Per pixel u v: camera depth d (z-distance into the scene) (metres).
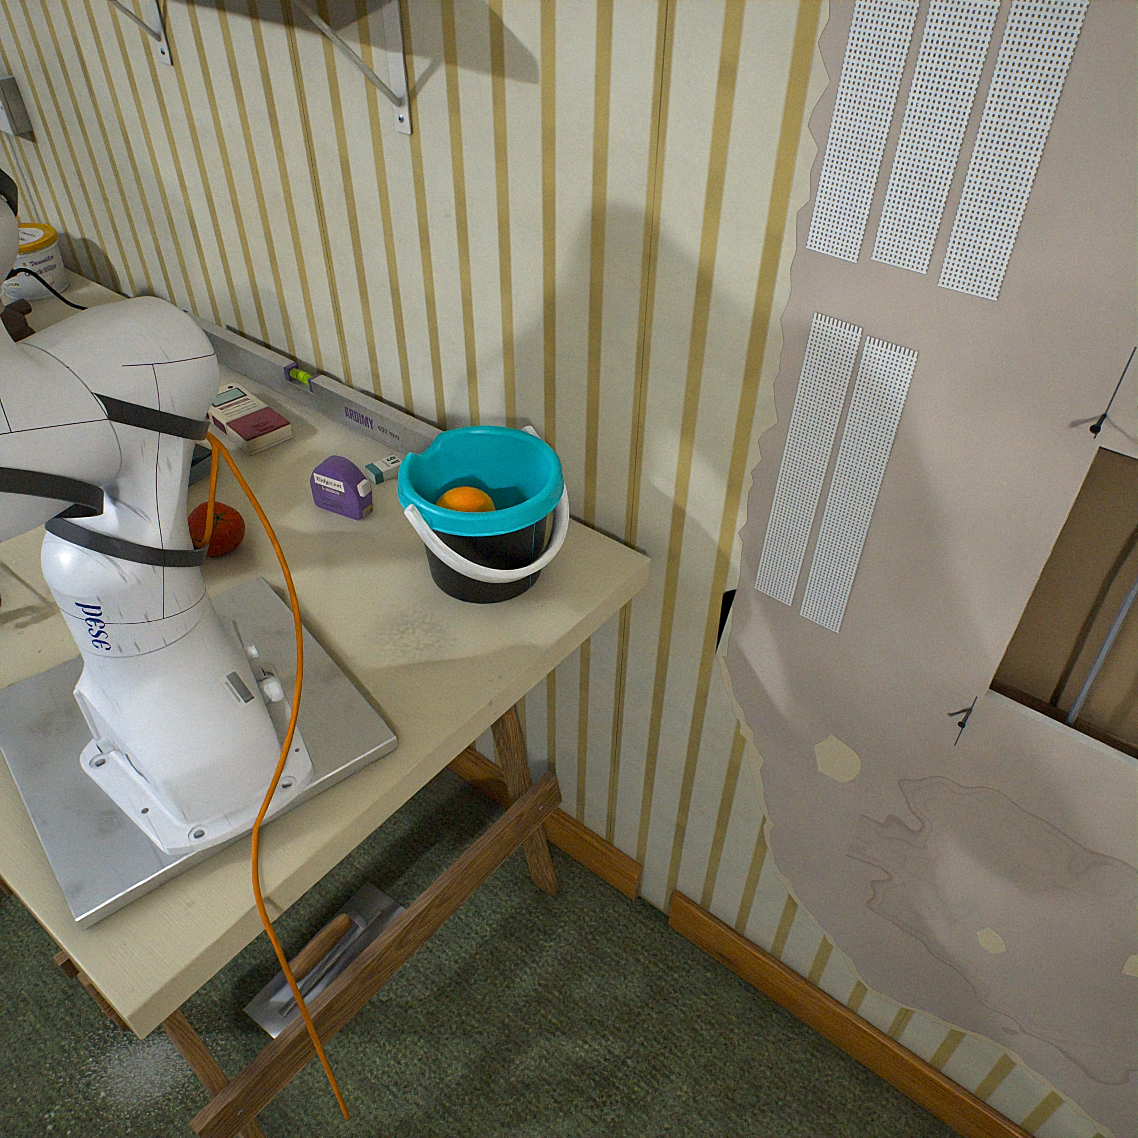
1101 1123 1.154
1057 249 0.678
